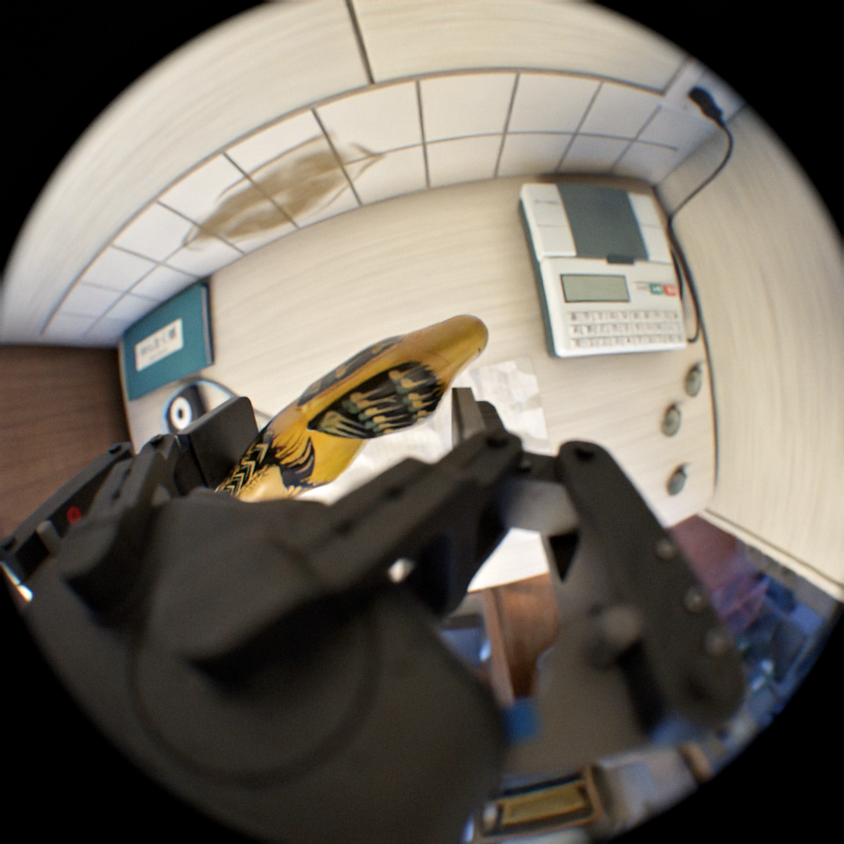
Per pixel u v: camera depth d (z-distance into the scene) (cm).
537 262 27.3
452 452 5.9
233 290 31.7
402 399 9.1
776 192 10.5
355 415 8.6
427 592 5.3
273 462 8.6
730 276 23.2
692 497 31.9
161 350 31.5
